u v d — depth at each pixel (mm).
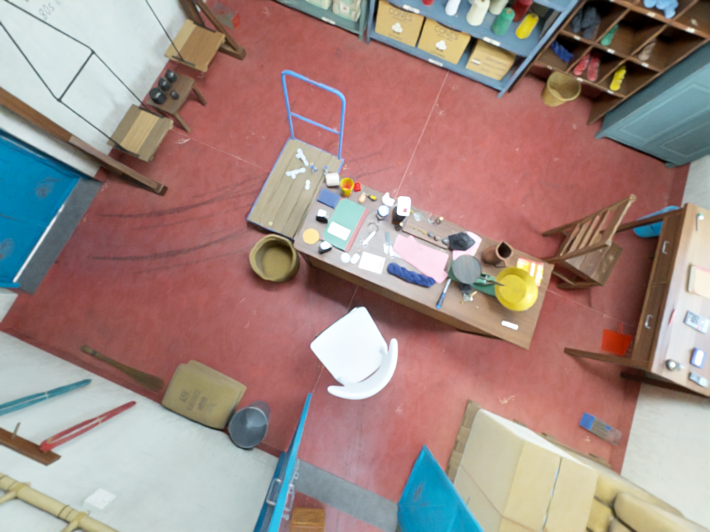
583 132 3017
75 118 2259
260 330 2542
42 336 2457
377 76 3026
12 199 2273
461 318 1737
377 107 2964
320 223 1800
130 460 1645
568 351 2570
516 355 2599
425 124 2955
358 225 1783
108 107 2464
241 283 2604
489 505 1863
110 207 2670
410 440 2442
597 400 2562
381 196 1847
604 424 2523
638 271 2783
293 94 2949
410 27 2790
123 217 2660
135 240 2629
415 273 1714
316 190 2563
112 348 2465
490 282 1693
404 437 2444
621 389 2588
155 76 2762
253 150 2826
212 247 2648
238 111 2890
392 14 2741
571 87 2973
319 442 2409
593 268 2298
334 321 2582
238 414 2241
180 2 2591
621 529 1670
